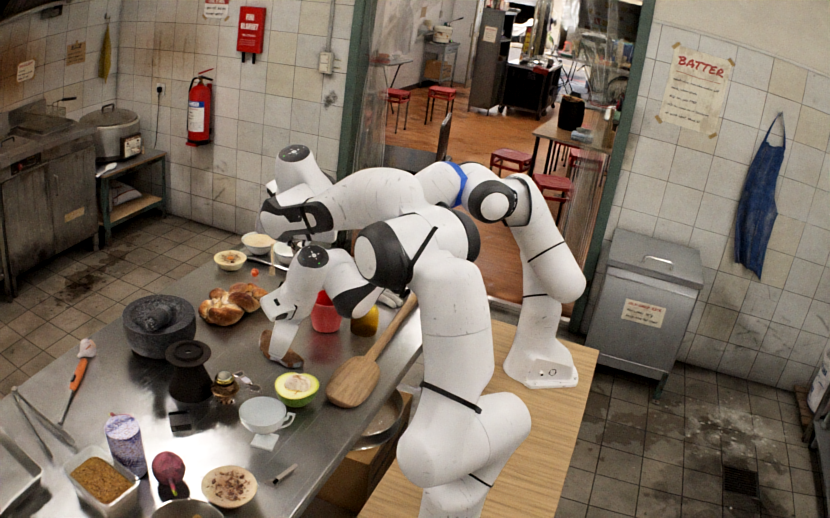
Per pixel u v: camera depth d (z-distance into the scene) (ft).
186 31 12.126
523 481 4.559
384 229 3.143
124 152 11.968
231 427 4.350
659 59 9.412
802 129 8.941
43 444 3.569
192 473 3.857
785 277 9.938
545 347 5.642
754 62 8.854
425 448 3.013
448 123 16.946
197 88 11.983
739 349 10.714
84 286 10.587
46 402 4.090
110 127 11.610
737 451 8.887
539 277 5.252
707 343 10.897
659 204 10.307
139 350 4.716
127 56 12.901
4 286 9.392
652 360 9.740
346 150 11.874
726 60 9.012
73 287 10.481
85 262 11.395
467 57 35.981
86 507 3.316
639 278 9.324
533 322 5.543
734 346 10.729
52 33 10.614
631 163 10.219
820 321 9.948
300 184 4.275
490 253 14.510
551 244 5.129
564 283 5.102
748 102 9.139
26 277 10.445
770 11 8.411
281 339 4.742
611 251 9.591
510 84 29.153
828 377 9.212
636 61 9.515
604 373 10.561
